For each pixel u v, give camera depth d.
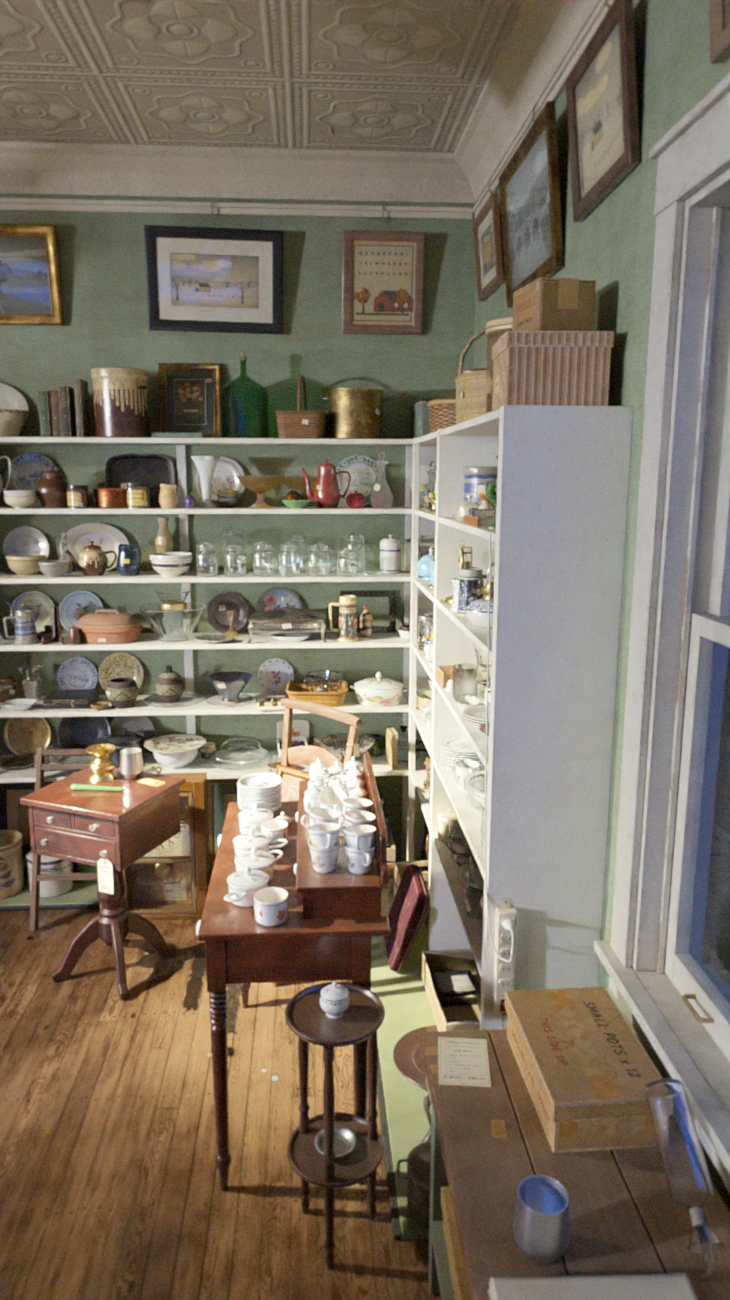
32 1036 2.875
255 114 3.091
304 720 3.991
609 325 2.060
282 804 2.905
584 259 2.240
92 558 3.578
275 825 2.610
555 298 1.955
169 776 3.256
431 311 3.687
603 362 1.951
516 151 2.659
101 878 2.969
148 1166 2.334
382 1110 2.520
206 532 3.809
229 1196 2.237
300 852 2.320
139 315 3.620
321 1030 1.954
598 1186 1.501
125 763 3.195
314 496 3.618
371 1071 2.079
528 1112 1.676
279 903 2.107
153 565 3.575
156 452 3.730
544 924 2.145
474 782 2.601
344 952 2.128
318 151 3.425
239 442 3.464
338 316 3.668
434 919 3.164
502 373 2.027
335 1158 2.059
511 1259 1.361
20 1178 2.293
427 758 3.724
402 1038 2.800
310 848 2.195
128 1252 2.075
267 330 3.634
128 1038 2.866
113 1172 2.314
